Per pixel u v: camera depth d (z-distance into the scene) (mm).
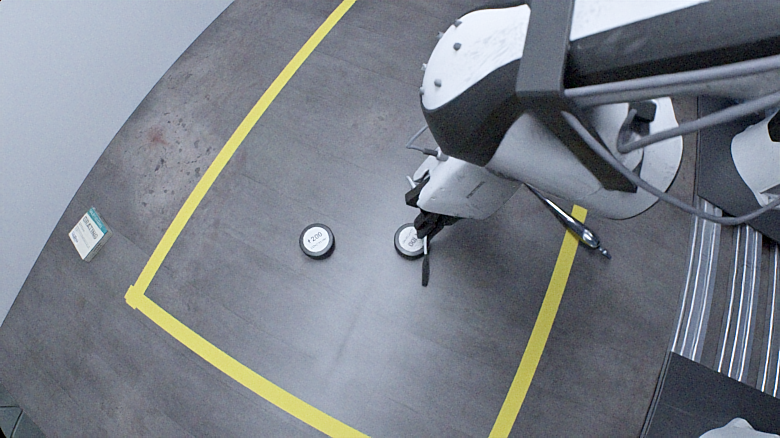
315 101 655
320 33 721
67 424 444
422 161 607
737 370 432
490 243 554
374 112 644
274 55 702
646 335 495
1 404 561
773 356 440
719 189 533
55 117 497
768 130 479
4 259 480
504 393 475
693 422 400
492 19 174
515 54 154
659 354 482
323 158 611
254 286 535
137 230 569
